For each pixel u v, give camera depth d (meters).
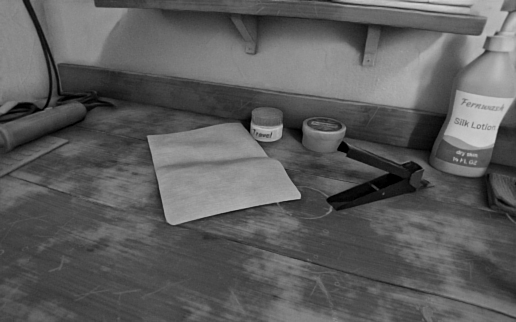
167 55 0.588
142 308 0.234
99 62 0.645
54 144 0.455
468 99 0.390
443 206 0.366
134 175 0.398
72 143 0.469
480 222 0.340
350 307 0.243
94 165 0.415
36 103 0.618
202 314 0.233
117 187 0.373
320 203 0.361
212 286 0.255
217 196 0.346
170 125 0.544
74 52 0.655
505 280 0.270
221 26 0.533
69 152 0.444
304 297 0.250
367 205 0.362
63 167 0.407
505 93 0.373
